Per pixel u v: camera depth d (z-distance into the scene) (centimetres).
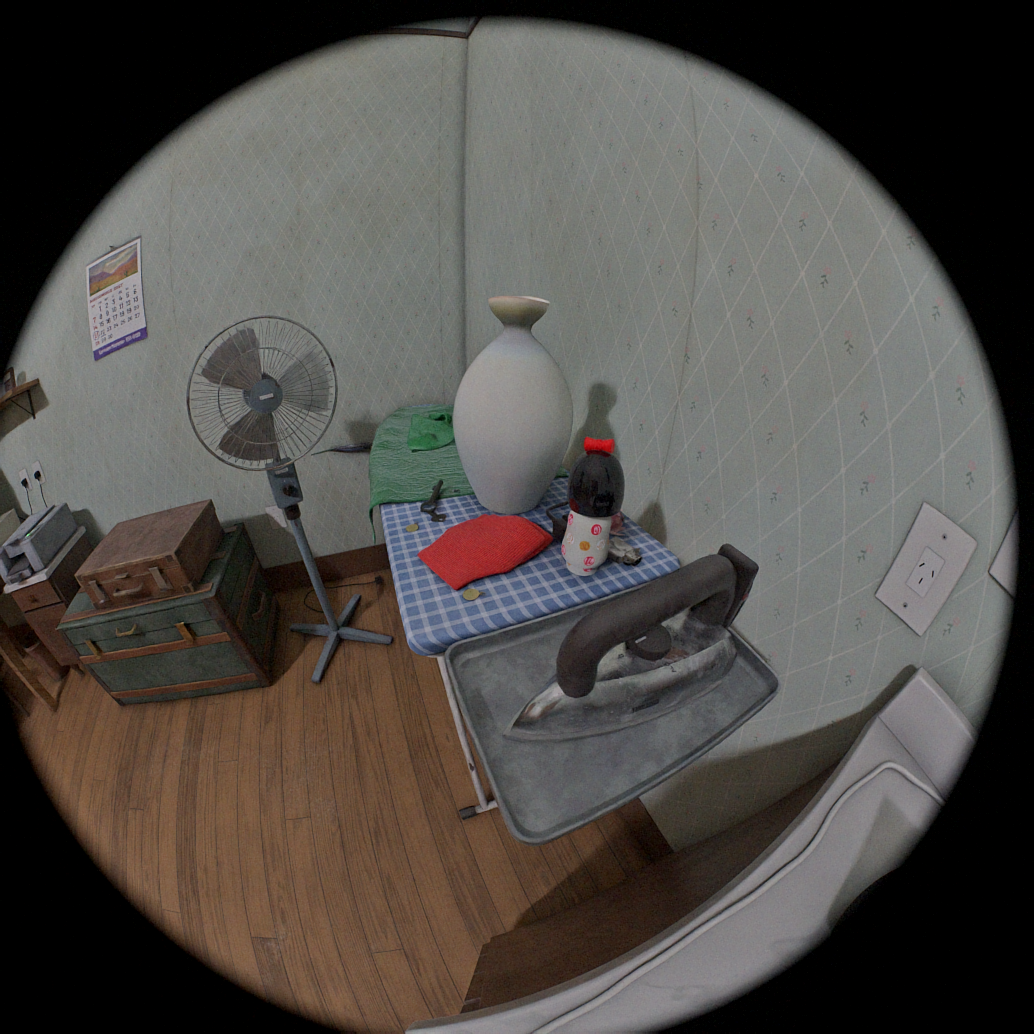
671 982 8.2
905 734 16.6
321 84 49.2
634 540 47.3
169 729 90.4
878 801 13.6
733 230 28.2
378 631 144.5
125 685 87.4
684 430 47.6
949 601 15.5
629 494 63.5
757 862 14.7
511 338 39.9
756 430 36.2
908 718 16.7
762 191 21.6
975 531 12.4
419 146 81.8
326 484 144.9
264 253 86.7
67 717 72.8
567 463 82.3
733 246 29.4
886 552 22.7
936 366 13.2
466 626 34.6
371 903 59.4
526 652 35.0
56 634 75.7
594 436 69.8
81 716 77.3
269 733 99.8
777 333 29.3
